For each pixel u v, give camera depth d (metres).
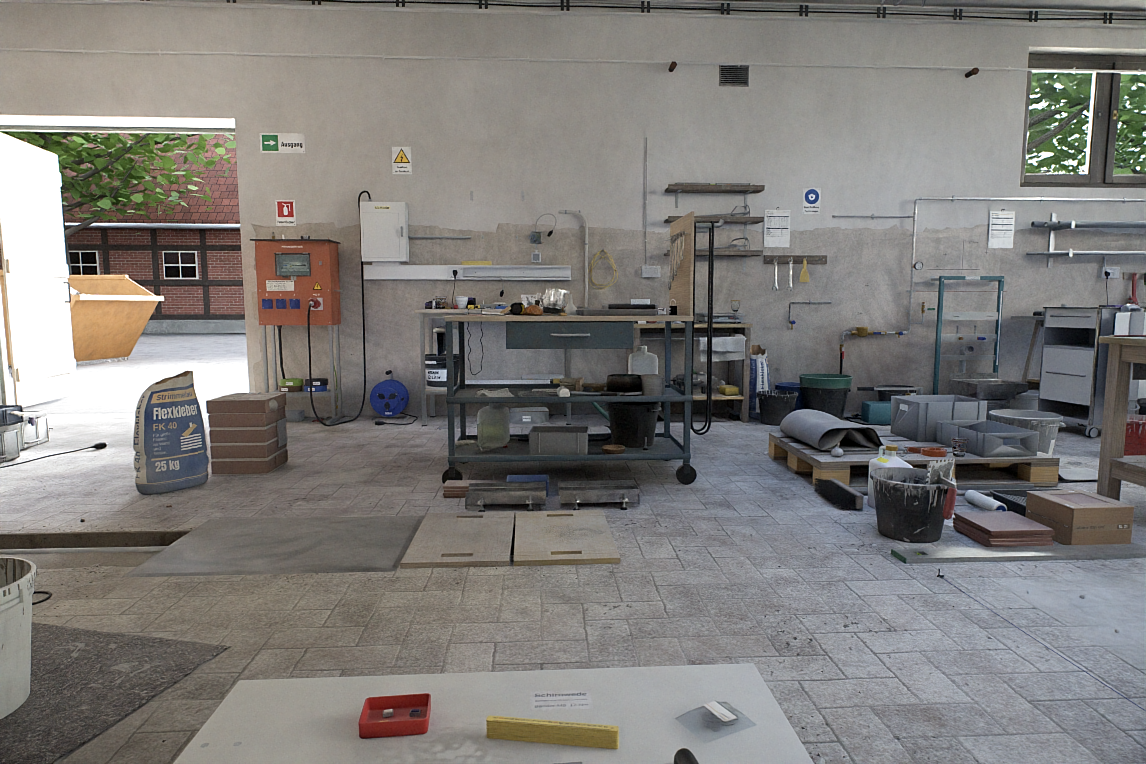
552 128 5.718
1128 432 4.212
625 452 3.784
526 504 3.295
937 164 5.935
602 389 3.991
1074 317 4.989
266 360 5.507
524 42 5.632
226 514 3.141
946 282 6.050
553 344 3.529
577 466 4.065
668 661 1.848
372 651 1.901
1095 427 5.340
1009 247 6.037
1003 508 3.095
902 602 2.212
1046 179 6.138
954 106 5.890
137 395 7.268
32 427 4.628
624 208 5.823
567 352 5.408
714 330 5.919
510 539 2.740
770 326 6.002
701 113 5.774
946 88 5.869
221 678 1.765
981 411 4.006
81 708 1.630
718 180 5.843
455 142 5.686
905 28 5.795
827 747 1.489
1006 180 5.985
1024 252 6.061
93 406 6.487
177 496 3.435
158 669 1.803
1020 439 3.603
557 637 1.981
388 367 5.851
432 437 4.951
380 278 5.708
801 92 5.803
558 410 5.975
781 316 5.998
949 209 5.984
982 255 6.043
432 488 3.582
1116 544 2.687
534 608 2.170
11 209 6.099
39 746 1.490
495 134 5.697
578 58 5.670
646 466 4.065
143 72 5.490
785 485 3.638
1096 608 2.168
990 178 5.975
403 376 5.866
